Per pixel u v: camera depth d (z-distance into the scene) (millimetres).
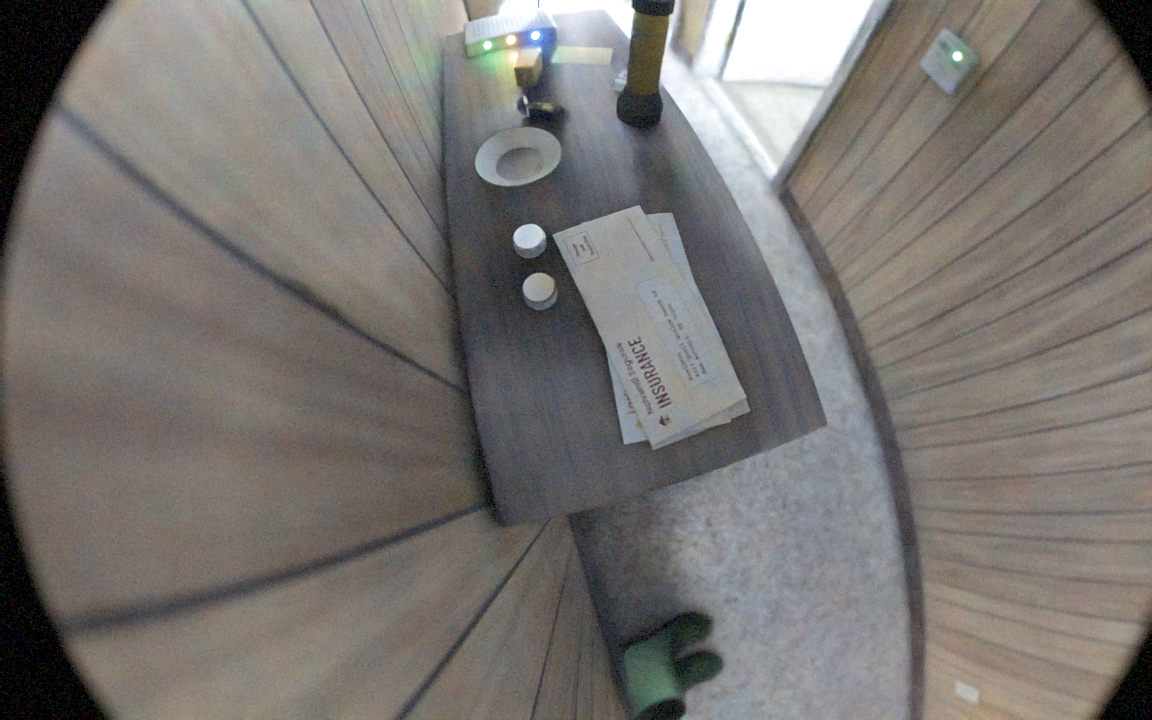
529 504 310
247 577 62
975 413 665
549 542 567
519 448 323
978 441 658
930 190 656
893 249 860
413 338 252
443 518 218
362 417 159
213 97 61
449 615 173
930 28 410
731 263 379
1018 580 463
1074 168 246
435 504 214
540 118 435
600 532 999
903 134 665
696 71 1534
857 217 966
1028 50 216
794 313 1198
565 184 402
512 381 339
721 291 369
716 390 332
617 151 419
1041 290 416
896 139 696
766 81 1578
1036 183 352
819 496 1031
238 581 58
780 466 1057
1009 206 442
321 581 92
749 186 1347
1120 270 204
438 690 125
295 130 119
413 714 99
